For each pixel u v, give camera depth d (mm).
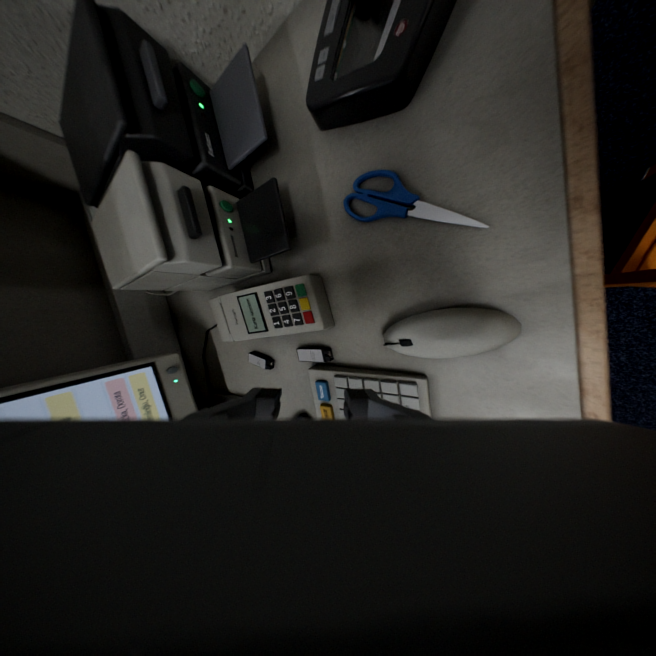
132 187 164
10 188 347
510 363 157
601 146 531
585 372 136
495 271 150
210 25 196
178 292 444
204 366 449
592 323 130
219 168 218
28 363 341
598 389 134
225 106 209
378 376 205
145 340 438
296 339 277
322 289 227
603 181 540
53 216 383
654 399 567
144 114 167
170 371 300
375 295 204
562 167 124
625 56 487
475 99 138
